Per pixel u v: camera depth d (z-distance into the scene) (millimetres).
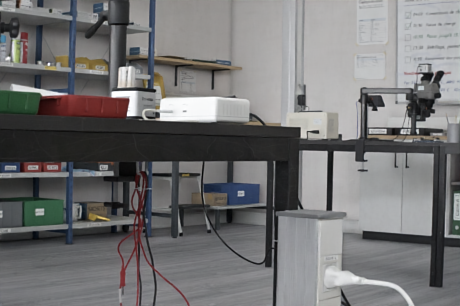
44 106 1161
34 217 5707
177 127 1234
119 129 1148
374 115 6965
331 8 7229
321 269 1346
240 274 4710
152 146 1201
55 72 5930
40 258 5148
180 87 7420
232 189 7299
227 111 1420
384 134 6429
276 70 7606
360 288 4275
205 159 1287
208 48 7694
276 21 7604
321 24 7296
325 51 7271
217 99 1399
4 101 1037
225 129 1316
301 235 1354
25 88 1590
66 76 6288
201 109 1416
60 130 1076
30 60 6183
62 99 1133
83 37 6569
